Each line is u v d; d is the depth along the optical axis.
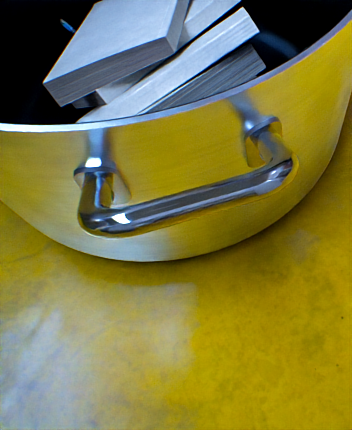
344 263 0.424
